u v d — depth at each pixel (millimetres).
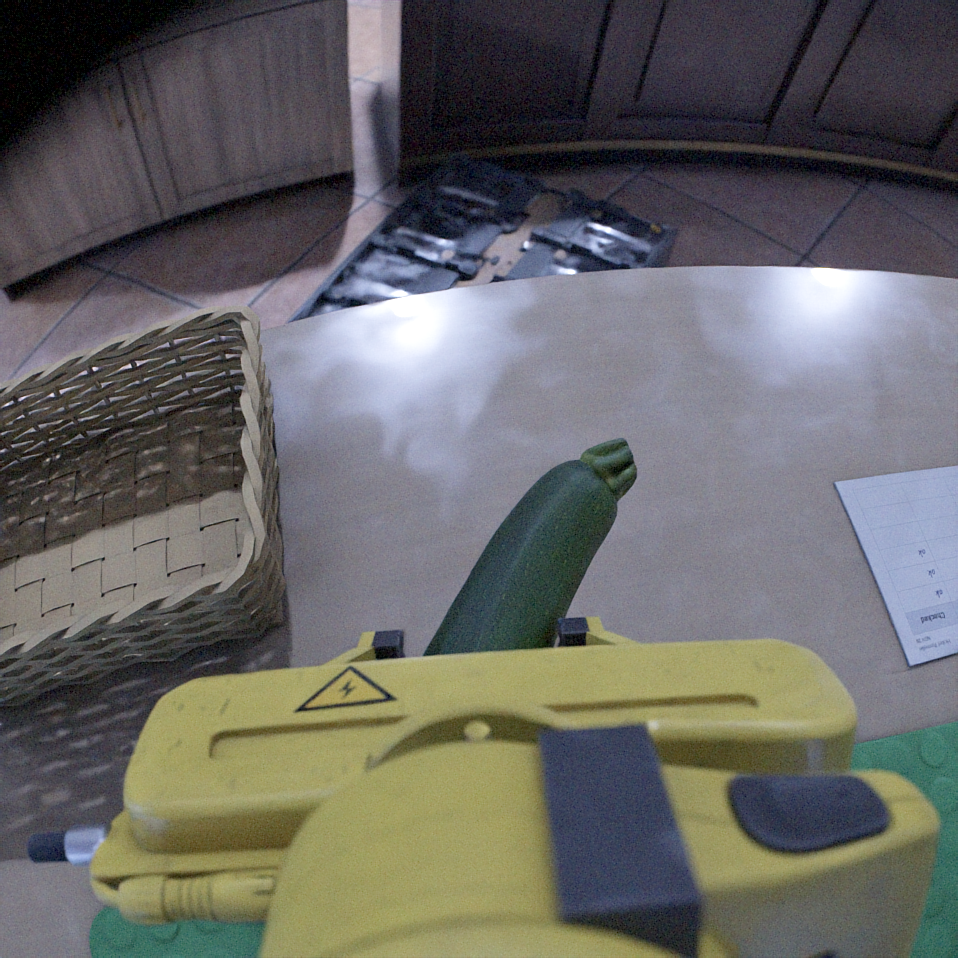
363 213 1363
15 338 1163
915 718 387
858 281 435
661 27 1052
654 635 367
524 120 1264
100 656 289
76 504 320
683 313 402
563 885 104
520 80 1137
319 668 222
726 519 384
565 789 122
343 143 1206
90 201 1029
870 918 144
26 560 306
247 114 1020
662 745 177
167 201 1146
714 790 144
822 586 388
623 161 1504
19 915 287
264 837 171
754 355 406
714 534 381
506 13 943
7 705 295
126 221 1138
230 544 330
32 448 304
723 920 124
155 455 328
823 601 387
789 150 1480
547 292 388
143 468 326
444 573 352
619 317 393
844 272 434
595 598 364
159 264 1255
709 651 235
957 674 397
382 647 259
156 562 321
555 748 133
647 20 1036
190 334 286
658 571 372
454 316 375
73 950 291
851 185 1652
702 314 404
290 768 176
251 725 194
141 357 286
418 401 363
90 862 164
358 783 133
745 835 134
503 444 368
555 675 219
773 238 1550
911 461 414
